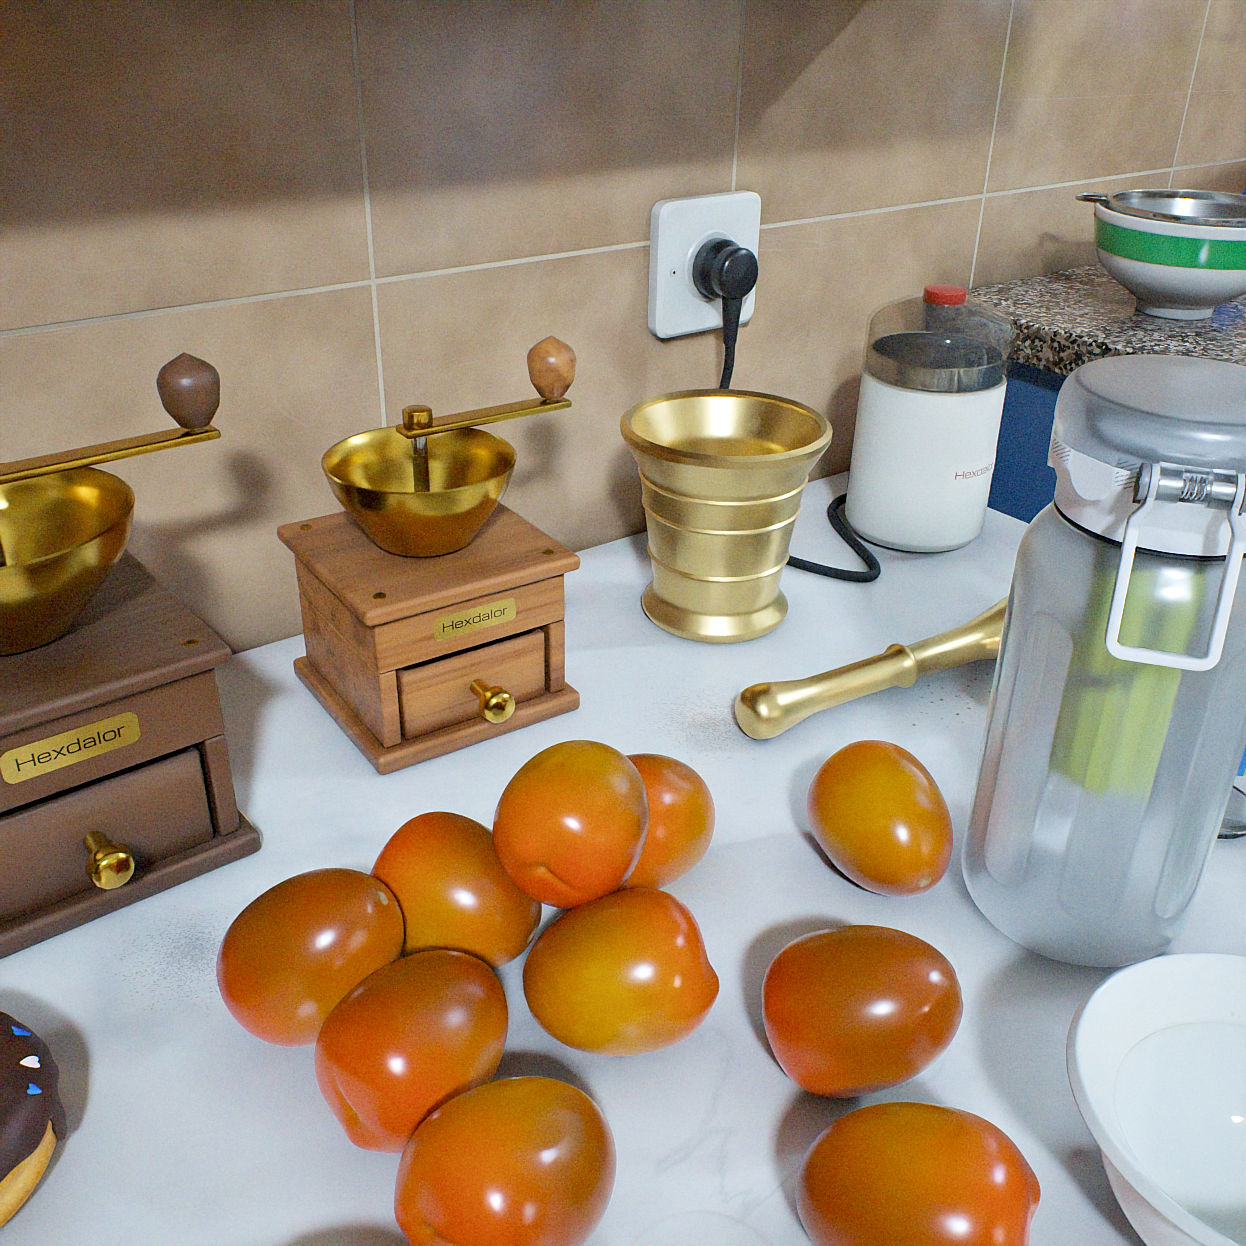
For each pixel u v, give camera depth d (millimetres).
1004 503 943
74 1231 375
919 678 671
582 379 760
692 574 684
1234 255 814
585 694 650
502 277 698
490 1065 399
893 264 889
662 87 713
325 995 410
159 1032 444
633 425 688
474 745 607
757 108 760
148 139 559
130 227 568
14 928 474
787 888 518
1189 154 1060
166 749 490
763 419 721
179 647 482
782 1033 403
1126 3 932
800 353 867
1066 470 409
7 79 517
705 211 753
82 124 540
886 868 487
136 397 600
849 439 936
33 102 526
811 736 619
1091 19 915
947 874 528
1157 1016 392
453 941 448
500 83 651
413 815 557
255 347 627
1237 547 374
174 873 508
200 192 581
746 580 683
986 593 761
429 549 580
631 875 487
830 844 505
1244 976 397
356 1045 379
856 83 801
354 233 635
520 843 431
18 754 451
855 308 883
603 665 677
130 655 476
